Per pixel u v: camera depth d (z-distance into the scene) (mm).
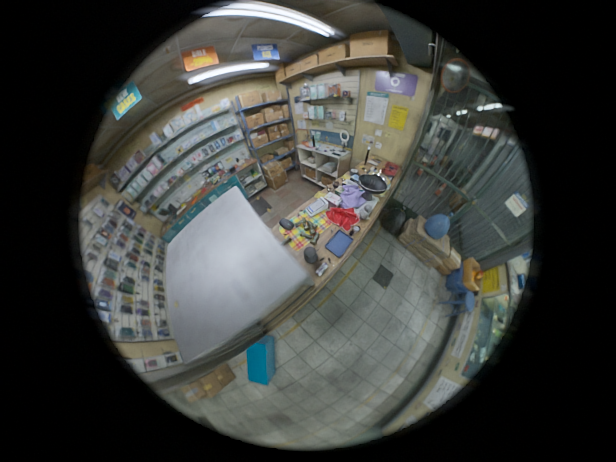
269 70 1058
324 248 668
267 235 230
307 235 702
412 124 699
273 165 2161
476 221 816
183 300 141
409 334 687
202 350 83
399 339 694
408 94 488
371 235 1625
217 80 736
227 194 346
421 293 953
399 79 422
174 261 202
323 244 684
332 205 854
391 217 1454
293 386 511
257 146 1956
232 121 1356
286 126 2102
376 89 679
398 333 748
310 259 586
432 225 931
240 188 2081
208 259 205
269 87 1389
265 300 155
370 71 535
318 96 1116
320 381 548
